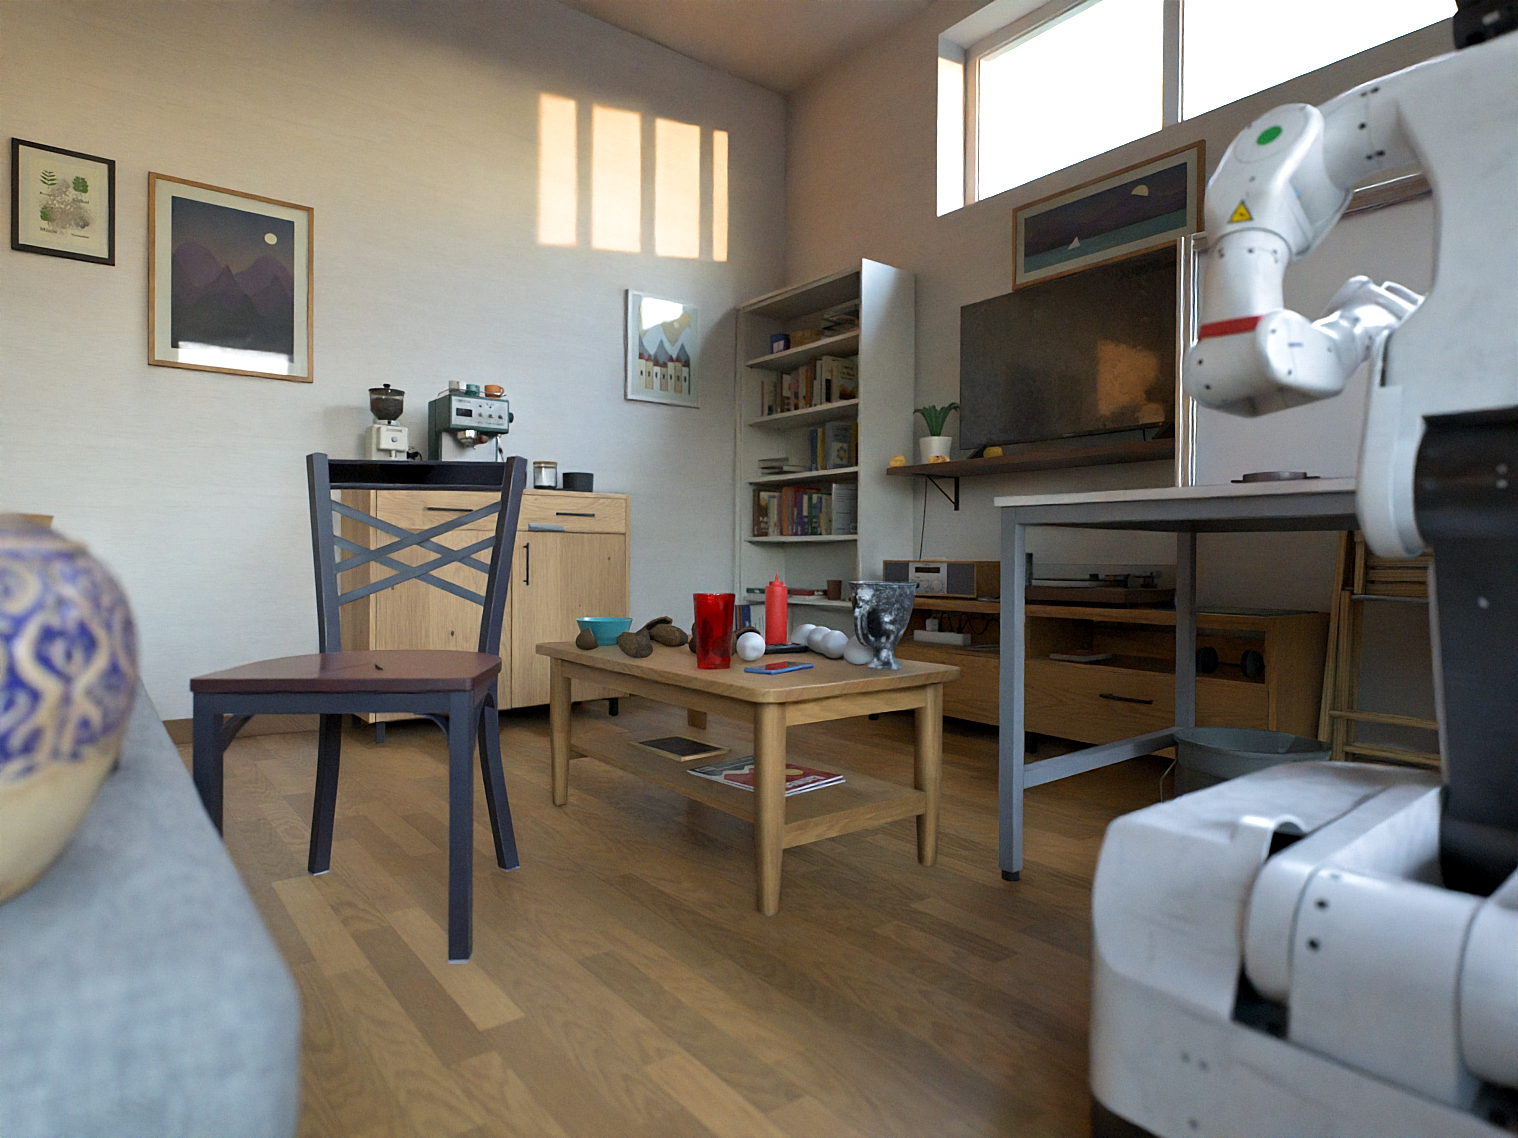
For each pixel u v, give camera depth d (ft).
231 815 7.206
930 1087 3.567
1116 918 2.925
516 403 12.263
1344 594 7.922
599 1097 3.487
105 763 1.926
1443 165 3.193
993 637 11.515
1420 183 6.272
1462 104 3.170
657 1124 3.324
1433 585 3.190
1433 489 3.061
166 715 9.828
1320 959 2.424
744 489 14.434
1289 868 2.622
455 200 11.727
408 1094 3.498
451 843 4.608
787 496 13.921
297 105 10.573
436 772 8.673
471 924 4.685
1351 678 7.979
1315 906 2.484
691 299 14.004
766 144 14.893
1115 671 8.827
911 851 6.433
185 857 2.141
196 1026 1.510
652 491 13.600
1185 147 9.607
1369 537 3.243
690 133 13.967
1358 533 7.896
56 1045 1.410
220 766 4.579
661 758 7.043
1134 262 9.461
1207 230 3.721
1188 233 9.600
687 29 13.205
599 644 7.435
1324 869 2.580
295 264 10.527
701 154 14.097
